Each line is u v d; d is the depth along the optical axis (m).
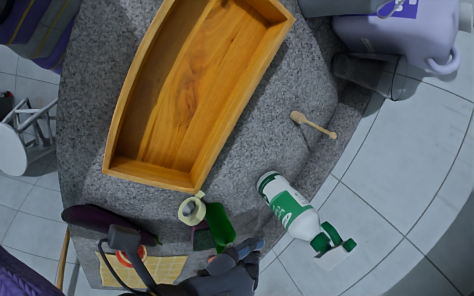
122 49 0.170
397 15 0.136
